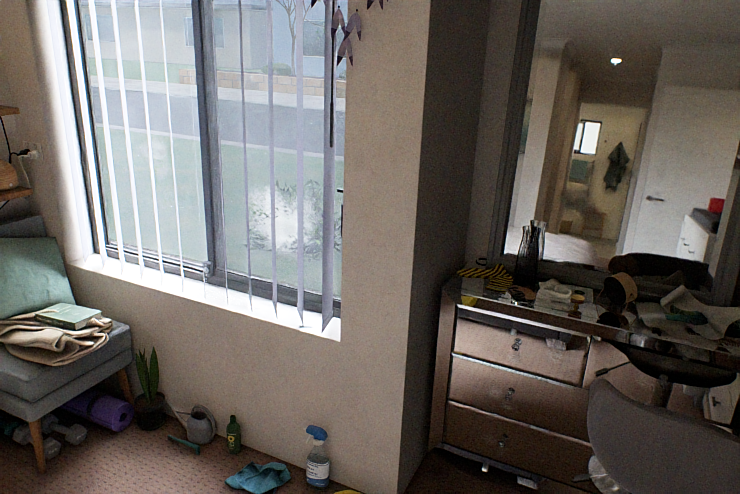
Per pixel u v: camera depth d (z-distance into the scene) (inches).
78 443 93.64
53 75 93.56
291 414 88.18
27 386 81.56
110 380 106.72
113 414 95.19
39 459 86.80
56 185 97.63
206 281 95.96
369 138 68.53
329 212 77.15
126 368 103.43
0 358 85.65
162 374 99.34
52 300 94.10
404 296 72.88
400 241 70.79
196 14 81.67
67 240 101.52
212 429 95.46
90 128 99.79
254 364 88.55
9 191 91.32
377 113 67.12
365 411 81.39
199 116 86.87
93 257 105.19
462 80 75.65
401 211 69.51
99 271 99.35
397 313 74.11
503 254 86.03
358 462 84.91
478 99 84.34
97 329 89.52
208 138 87.66
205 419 94.41
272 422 90.59
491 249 86.18
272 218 81.86
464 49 74.01
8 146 95.30
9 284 89.03
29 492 84.03
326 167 73.47
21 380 81.63
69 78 96.21
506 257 85.72
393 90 65.41
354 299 76.48
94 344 88.20
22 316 88.57
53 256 97.62
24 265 92.08
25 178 100.18
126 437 95.95
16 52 91.64
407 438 83.02
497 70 83.22
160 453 92.64
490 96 84.75
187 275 97.83
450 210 81.66
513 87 80.02
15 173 92.20
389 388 78.28
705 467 48.85
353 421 82.96
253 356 88.13
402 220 69.81
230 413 94.43
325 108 70.31
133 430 97.67
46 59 92.00
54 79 93.84
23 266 91.87
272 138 76.12
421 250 73.08
